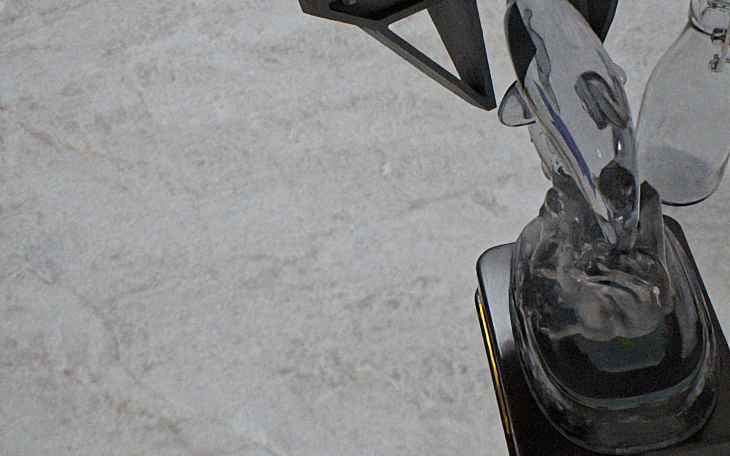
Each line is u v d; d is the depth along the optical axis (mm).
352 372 693
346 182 756
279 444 674
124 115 790
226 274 729
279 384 692
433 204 744
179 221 748
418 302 712
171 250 739
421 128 772
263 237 740
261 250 735
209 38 817
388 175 756
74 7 837
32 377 703
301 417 681
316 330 707
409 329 704
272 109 786
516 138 764
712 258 716
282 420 681
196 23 824
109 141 781
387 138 770
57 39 824
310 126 778
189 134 780
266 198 753
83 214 755
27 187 767
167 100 794
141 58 812
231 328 711
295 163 765
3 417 691
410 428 675
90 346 710
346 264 727
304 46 810
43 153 779
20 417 691
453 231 734
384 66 798
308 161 765
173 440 679
